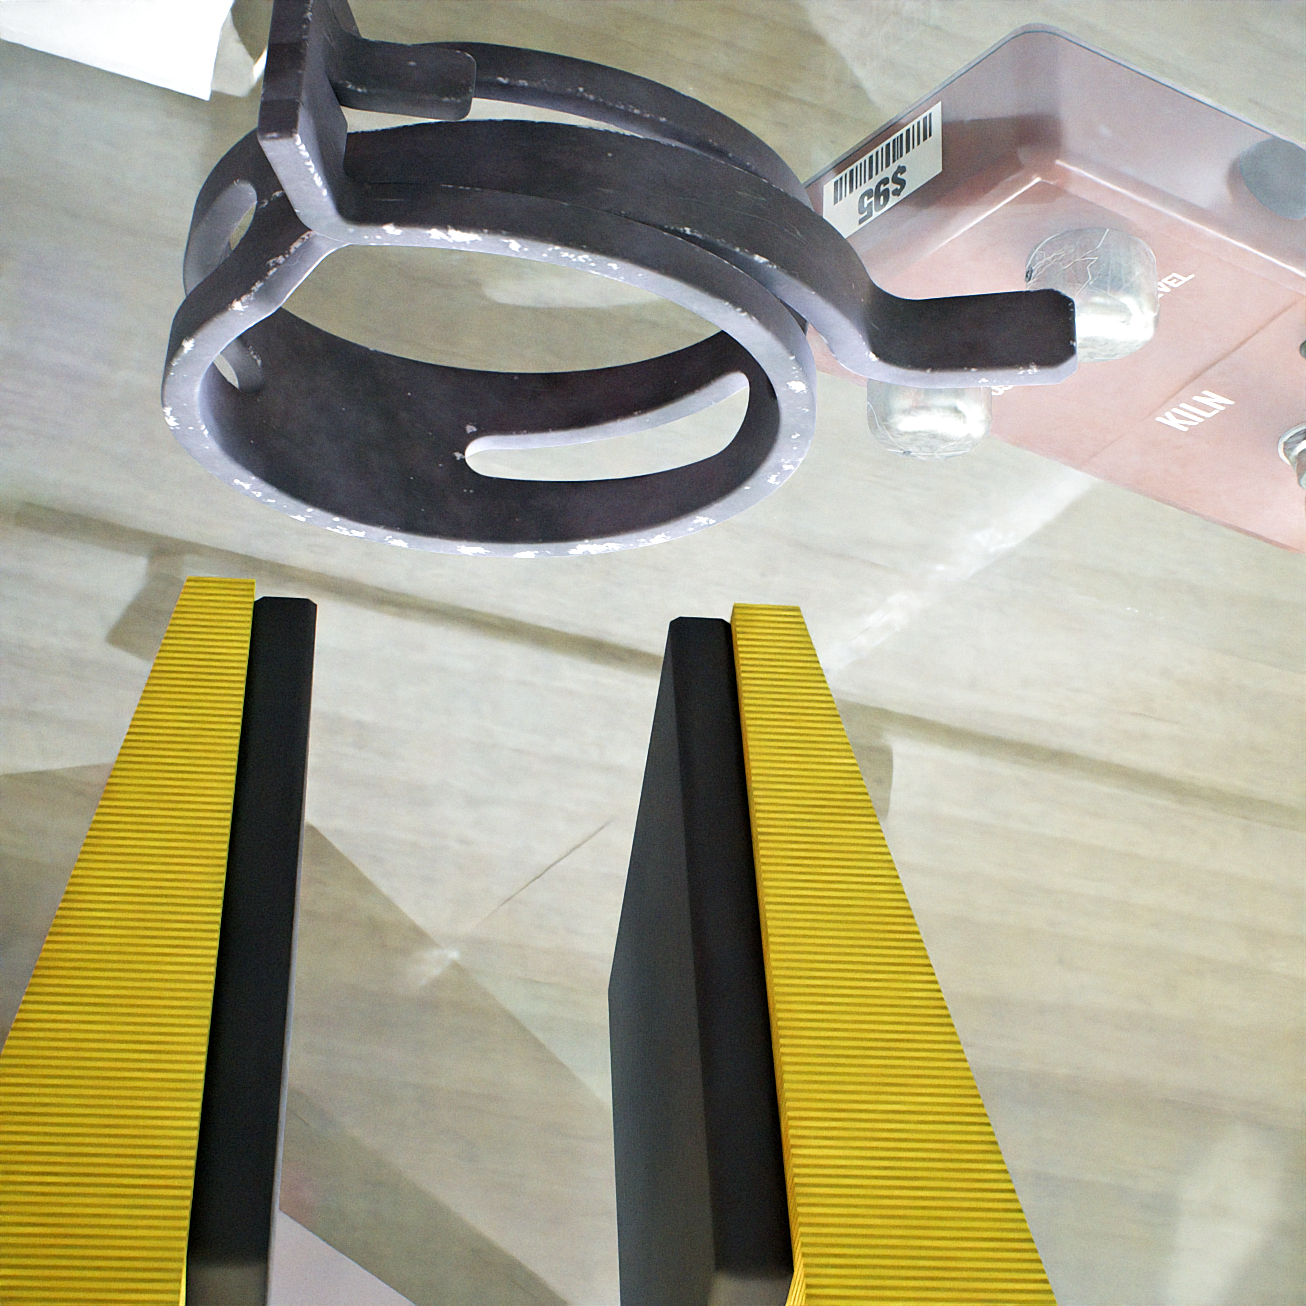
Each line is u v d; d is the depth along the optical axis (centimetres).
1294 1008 65.1
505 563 61.7
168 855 9.5
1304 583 71.7
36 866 53.9
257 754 10.1
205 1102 8.9
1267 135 49.7
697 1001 9.4
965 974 61.7
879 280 48.9
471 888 57.6
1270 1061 64.1
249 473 15.0
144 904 9.3
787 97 72.1
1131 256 47.2
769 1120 9.0
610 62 70.1
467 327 64.3
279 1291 26.4
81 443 58.7
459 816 58.3
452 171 13.6
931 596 66.3
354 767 57.8
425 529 15.5
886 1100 9.0
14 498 57.4
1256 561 71.3
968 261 48.4
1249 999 64.7
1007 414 52.2
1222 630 69.7
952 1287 8.5
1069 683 66.9
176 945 9.2
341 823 57.1
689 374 15.8
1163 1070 62.7
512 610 61.2
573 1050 56.9
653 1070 10.5
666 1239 9.8
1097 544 69.3
